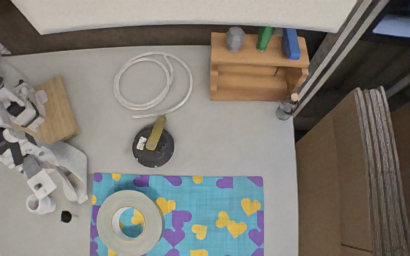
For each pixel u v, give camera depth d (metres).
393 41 0.631
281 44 0.533
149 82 0.661
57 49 0.711
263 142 0.609
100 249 0.523
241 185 0.575
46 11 0.223
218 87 0.640
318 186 0.926
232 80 0.647
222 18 0.248
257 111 0.635
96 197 0.563
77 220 0.546
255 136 0.614
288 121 0.626
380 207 0.556
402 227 0.539
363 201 0.592
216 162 0.594
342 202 0.715
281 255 0.522
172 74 0.659
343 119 0.738
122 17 0.244
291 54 0.476
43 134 0.598
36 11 0.221
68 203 0.558
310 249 0.939
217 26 0.641
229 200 0.564
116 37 0.677
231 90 0.638
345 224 0.678
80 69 0.677
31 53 0.718
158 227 0.503
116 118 0.629
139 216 0.551
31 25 0.594
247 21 0.251
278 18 0.243
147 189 0.571
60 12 0.227
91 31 0.644
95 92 0.653
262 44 0.503
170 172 0.587
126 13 0.238
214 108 0.637
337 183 0.763
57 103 0.626
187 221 0.549
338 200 0.744
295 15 0.237
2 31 0.606
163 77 0.666
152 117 0.630
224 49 0.527
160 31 0.660
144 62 0.681
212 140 0.611
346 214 0.680
